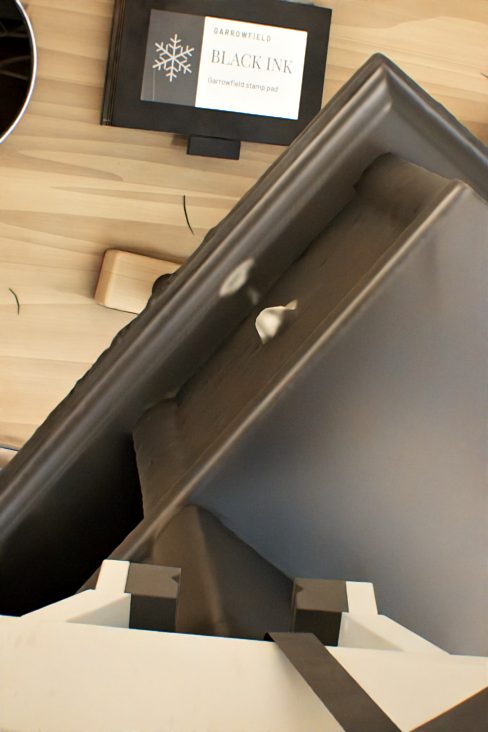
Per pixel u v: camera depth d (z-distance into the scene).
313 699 0.215
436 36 0.809
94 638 0.227
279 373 0.351
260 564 0.344
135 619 0.268
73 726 0.202
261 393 0.351
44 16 0.714
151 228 0.756
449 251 0.341
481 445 0.352
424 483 0.353
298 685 0.219
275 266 0.436
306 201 0.433
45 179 0.728
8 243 0.726
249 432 0.346
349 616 0.265
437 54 0.811
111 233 0.748
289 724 0.208
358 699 0.197
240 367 0.401
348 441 0.349
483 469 0.354
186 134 0.739
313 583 0.278
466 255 0.342
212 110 0.742
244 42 0.743
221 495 0.348
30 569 0.448
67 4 0.718
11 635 0.225
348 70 0.789
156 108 0.729
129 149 0.745
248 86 0.748
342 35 0.785
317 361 0.343
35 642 0.224
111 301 0.730
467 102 0.824
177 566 0.319
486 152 0.445
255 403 0.350
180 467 0.375
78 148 0.733
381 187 0.404
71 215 0.737
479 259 0.342
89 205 0.740
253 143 0.773
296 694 0.216
